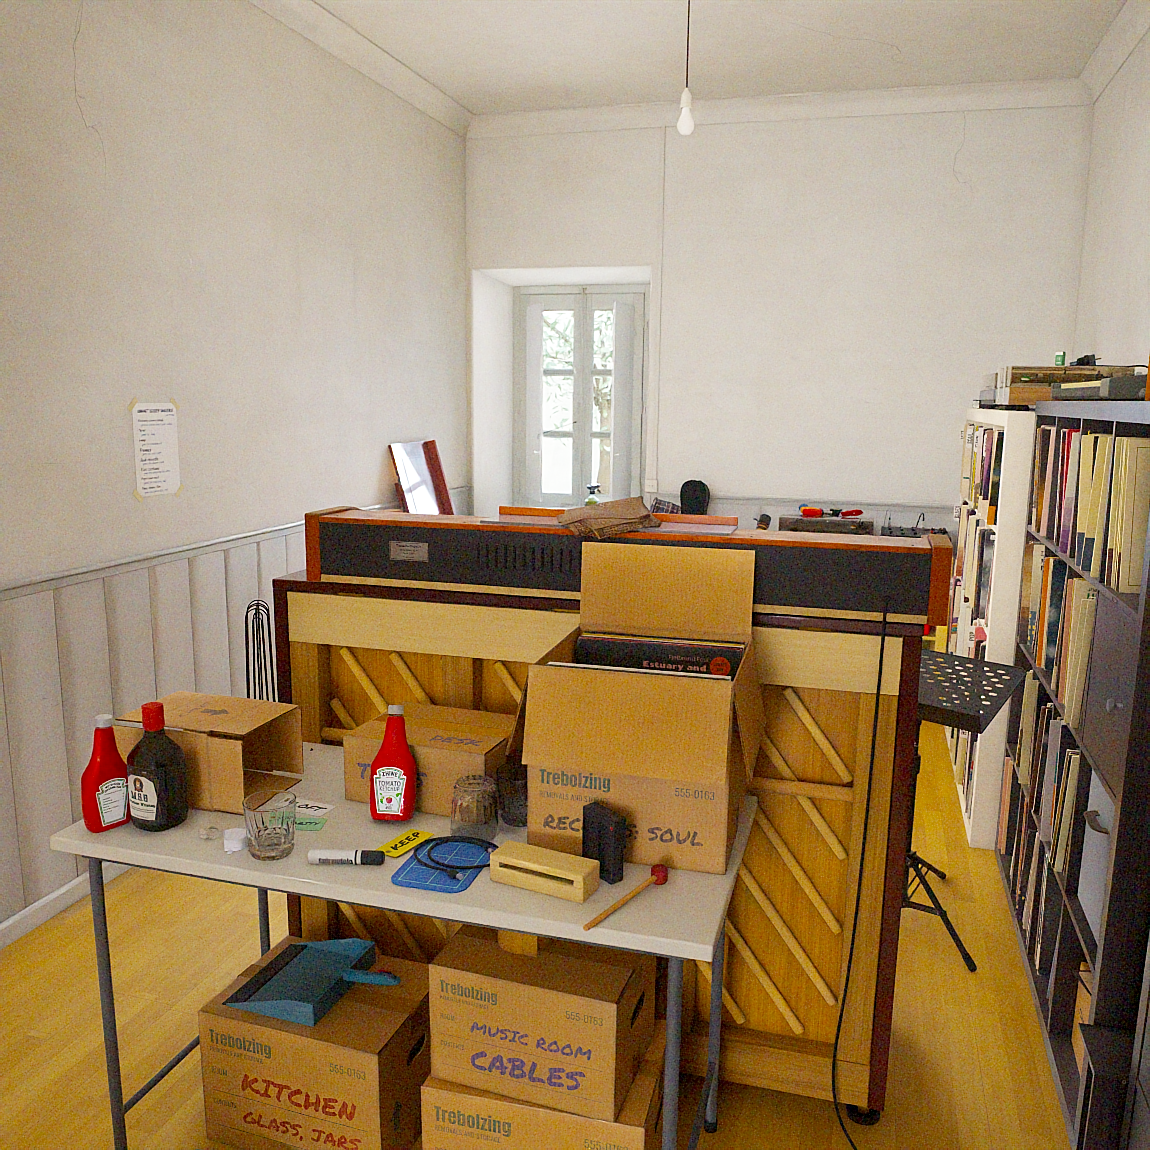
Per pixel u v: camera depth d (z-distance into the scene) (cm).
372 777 183.0
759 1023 216.8
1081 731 229.5
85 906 295.2
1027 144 469.8
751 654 185.3
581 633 198.8
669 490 545.4
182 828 179.3
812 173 498.4
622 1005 167.8
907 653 189.5
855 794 196.9
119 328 304.0
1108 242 414.7
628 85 478.4
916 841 348.1
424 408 516.0
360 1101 188.6
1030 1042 238.0
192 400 339.3
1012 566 325.1
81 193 285.6
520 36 414.3
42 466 278.7
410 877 161.9
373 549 215.0
